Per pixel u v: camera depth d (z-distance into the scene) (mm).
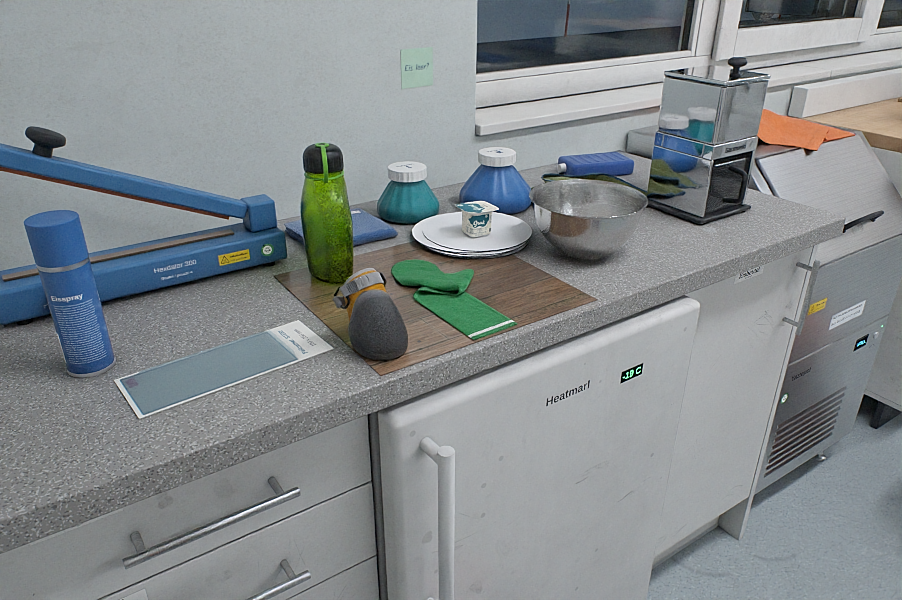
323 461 910
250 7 1194
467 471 991
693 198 1356
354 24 1310
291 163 1343
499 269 1162
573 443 1116
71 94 1094
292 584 902
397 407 902
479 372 977
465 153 1569
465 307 1035
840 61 2413
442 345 941
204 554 859
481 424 969
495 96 1717
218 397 834
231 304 1048
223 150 1260
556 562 1226
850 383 1918
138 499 731
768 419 1649
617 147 1844
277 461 867
